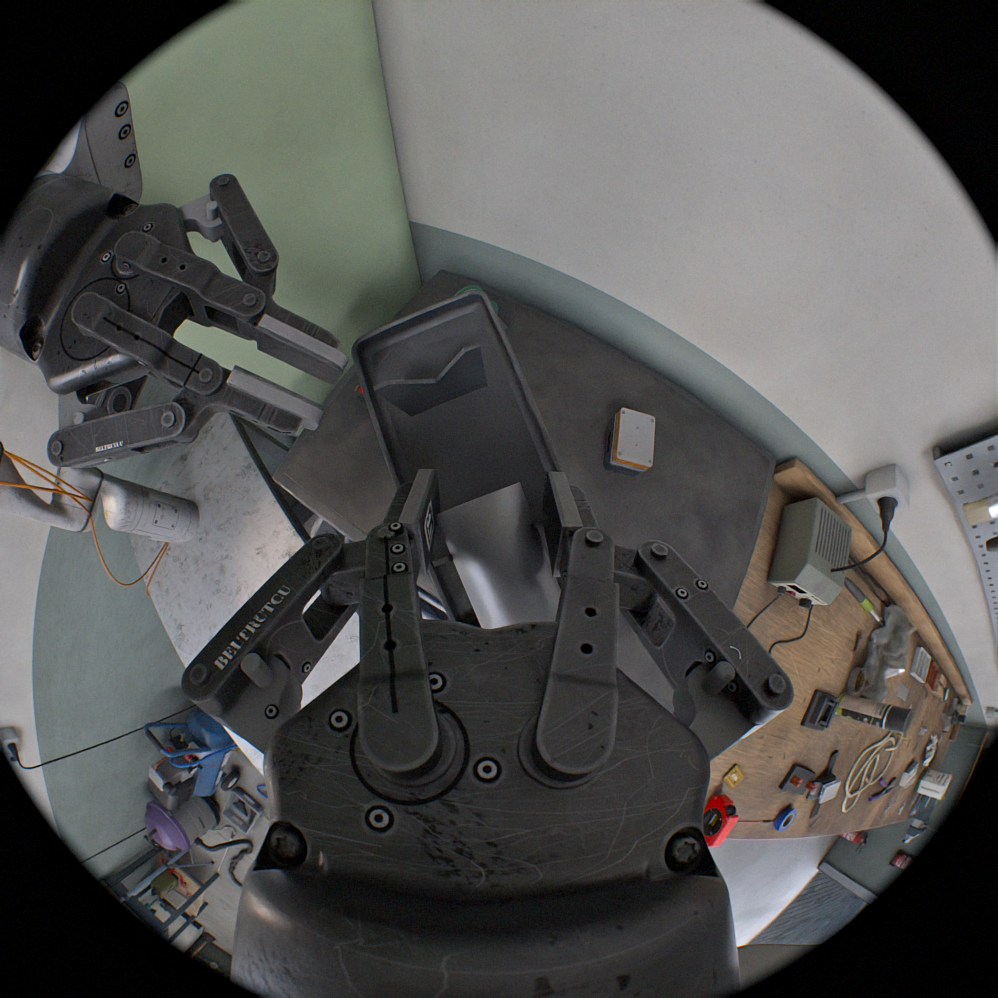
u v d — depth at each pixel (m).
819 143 0.086
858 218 0.115
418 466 0.172
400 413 0.172
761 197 0.175
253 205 0.213
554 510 0.111
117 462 0.467
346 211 0.329
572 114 0.196
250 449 0.589
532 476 0.170
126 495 0.338
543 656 0.061
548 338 0.475
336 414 0.438
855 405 0.277
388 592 0.067
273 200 0.230
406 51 0.151
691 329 0.385
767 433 0.446
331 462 0.422
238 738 0.433
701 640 0.064
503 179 0.314
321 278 0.377
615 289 0.403
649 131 0.180
